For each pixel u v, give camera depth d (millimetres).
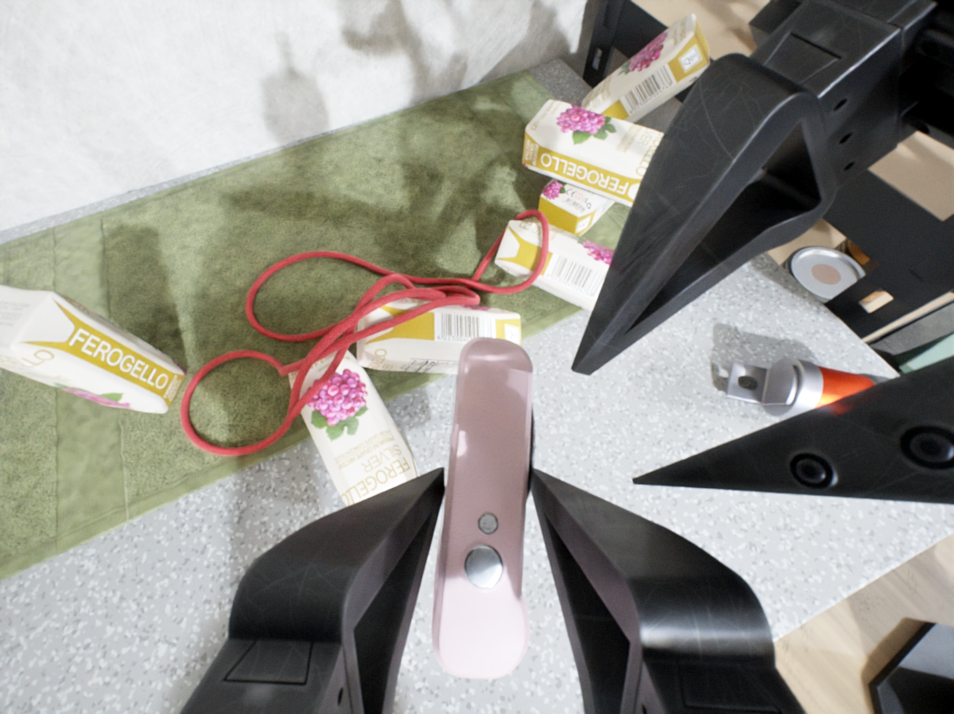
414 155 391
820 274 543
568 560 107
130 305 322
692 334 294
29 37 288
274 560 69
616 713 81
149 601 231
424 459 261
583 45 470
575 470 254
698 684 56
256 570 67
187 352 300
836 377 236
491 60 438
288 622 63
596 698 82
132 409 263
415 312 222
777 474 72
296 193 374
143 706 210
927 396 56
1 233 371
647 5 372
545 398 276
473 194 363
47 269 343
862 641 354
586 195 301
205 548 242
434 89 438
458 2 380
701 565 68
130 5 295
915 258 259
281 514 249
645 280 97
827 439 66
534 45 445
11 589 237
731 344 289
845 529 233
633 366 284
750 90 74
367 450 224
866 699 337
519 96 427
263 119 391
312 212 361
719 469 82
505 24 414
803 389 233
